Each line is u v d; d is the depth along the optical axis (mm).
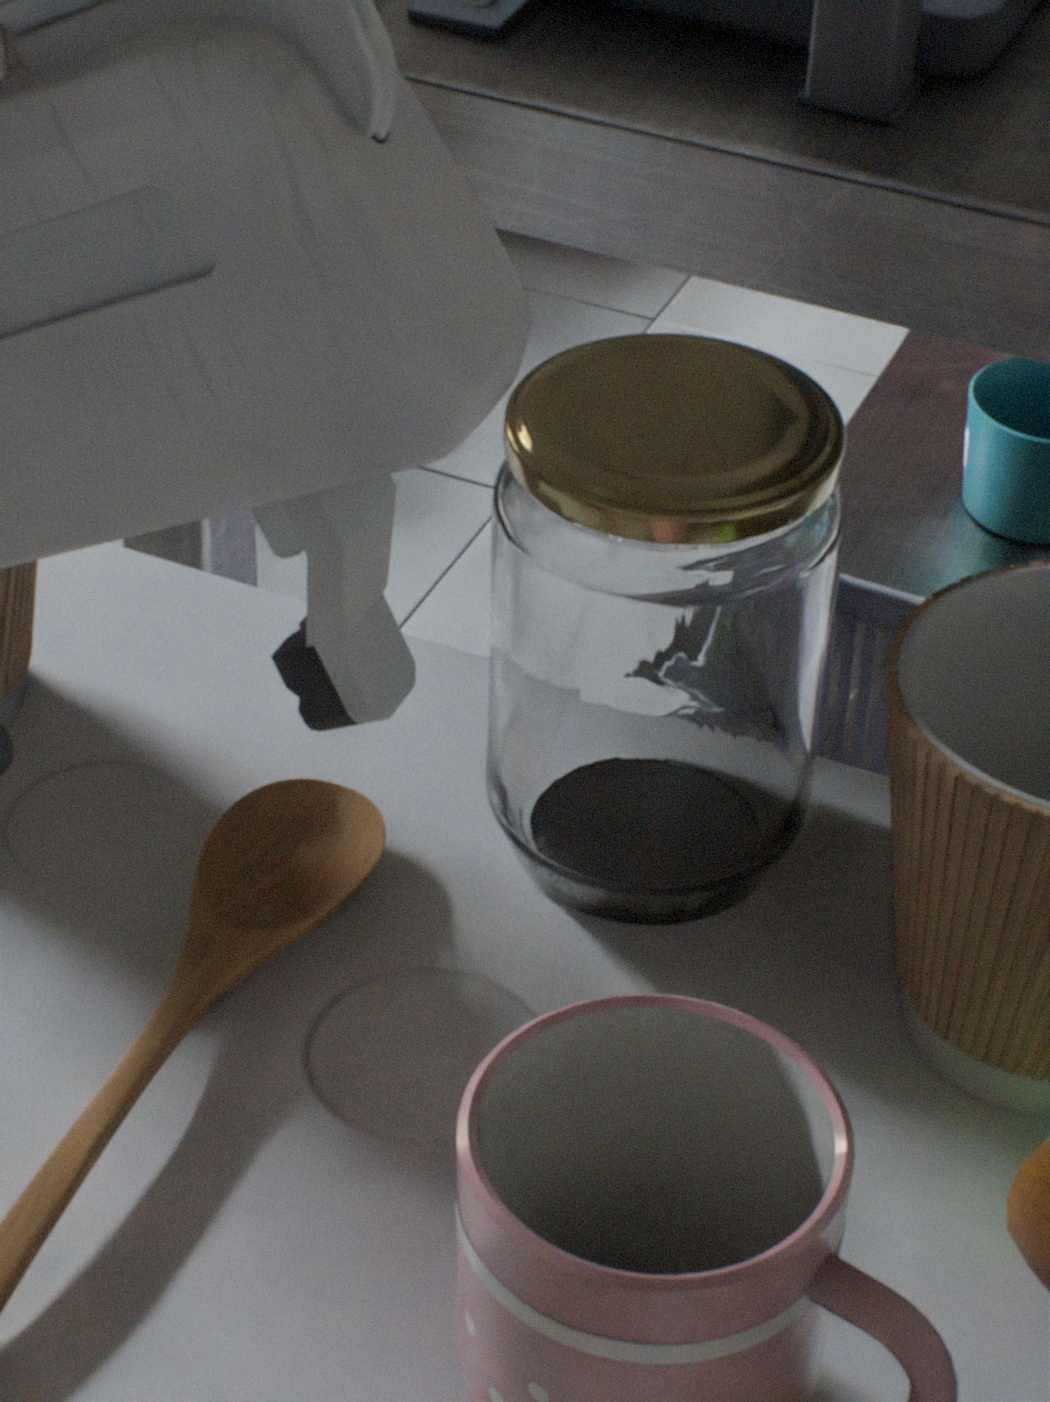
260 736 798
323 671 461
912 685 668
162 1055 679
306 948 729
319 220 403
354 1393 616
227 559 963
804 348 2407
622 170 775
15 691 791
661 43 803
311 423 423
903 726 636
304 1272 643
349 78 405
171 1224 653
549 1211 617
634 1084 600
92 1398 613
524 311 434
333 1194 662
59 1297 635
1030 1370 627
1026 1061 672
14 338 437
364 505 450
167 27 411
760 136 758
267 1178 665
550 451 665
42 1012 707
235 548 967
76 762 786
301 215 404
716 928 740
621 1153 613
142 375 431
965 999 668
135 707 807
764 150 753
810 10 790
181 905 740
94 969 720
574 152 779
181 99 401
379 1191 663
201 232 413
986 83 789
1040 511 1811
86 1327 628
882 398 1970
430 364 410
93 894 743
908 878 667
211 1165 668
